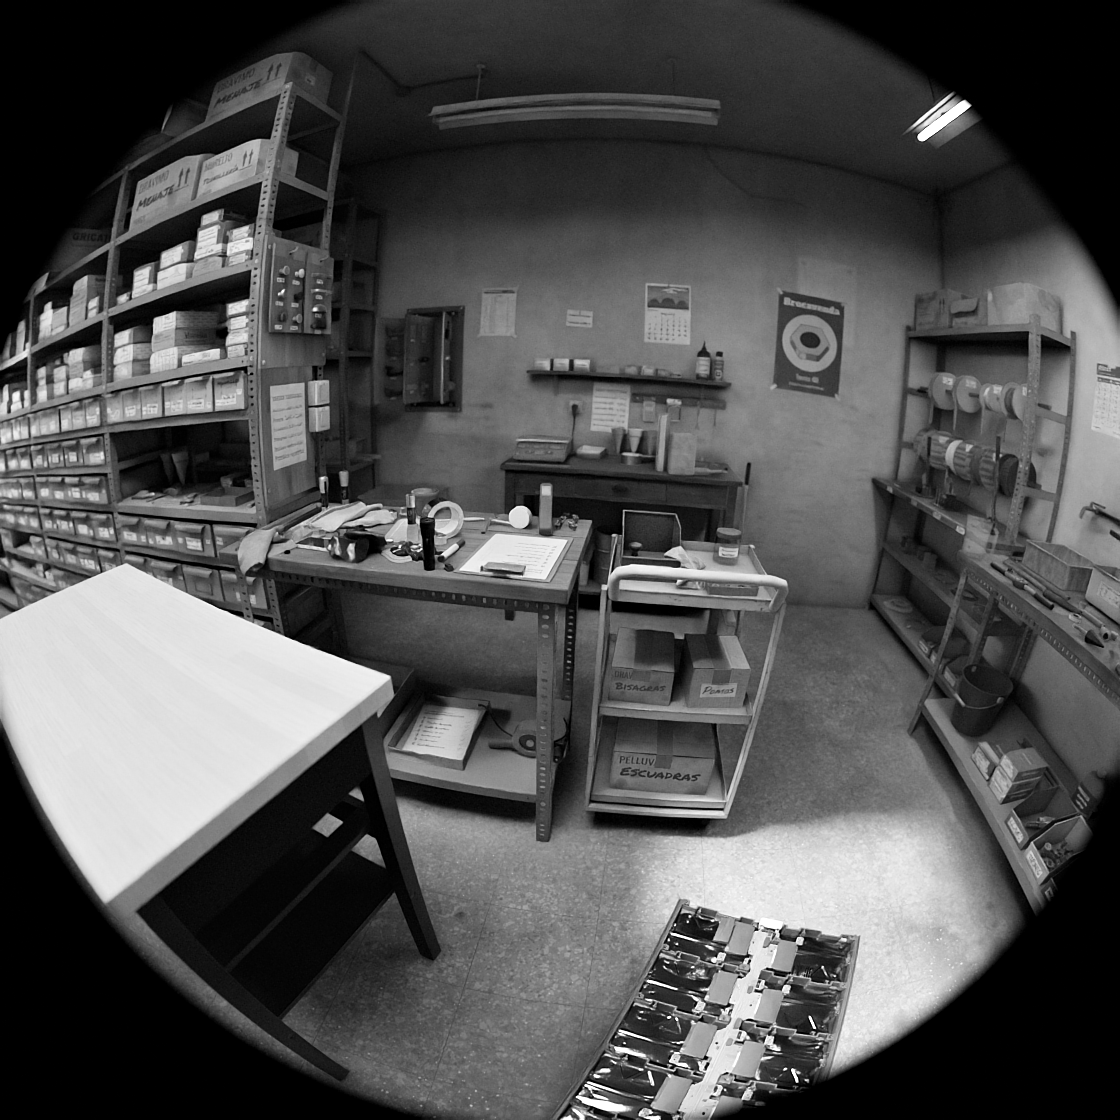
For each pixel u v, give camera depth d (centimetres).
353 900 84.7
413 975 95.2
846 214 240.1
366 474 334.8
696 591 131.0
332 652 247.1
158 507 160.1
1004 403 173.9
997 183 155.3
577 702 222.8
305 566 122.7
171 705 60.0
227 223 128.2
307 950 69.6
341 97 169.0
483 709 178.9
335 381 316.7
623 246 269.1
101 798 39.1
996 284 185.3
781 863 134.5
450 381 283.4
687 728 157.5
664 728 157.5
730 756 188.0
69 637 69.9
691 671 139.2
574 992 94.9
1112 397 114.4
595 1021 86.2
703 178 247.6
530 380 302.2
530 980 98.1
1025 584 128.4
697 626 294.7
